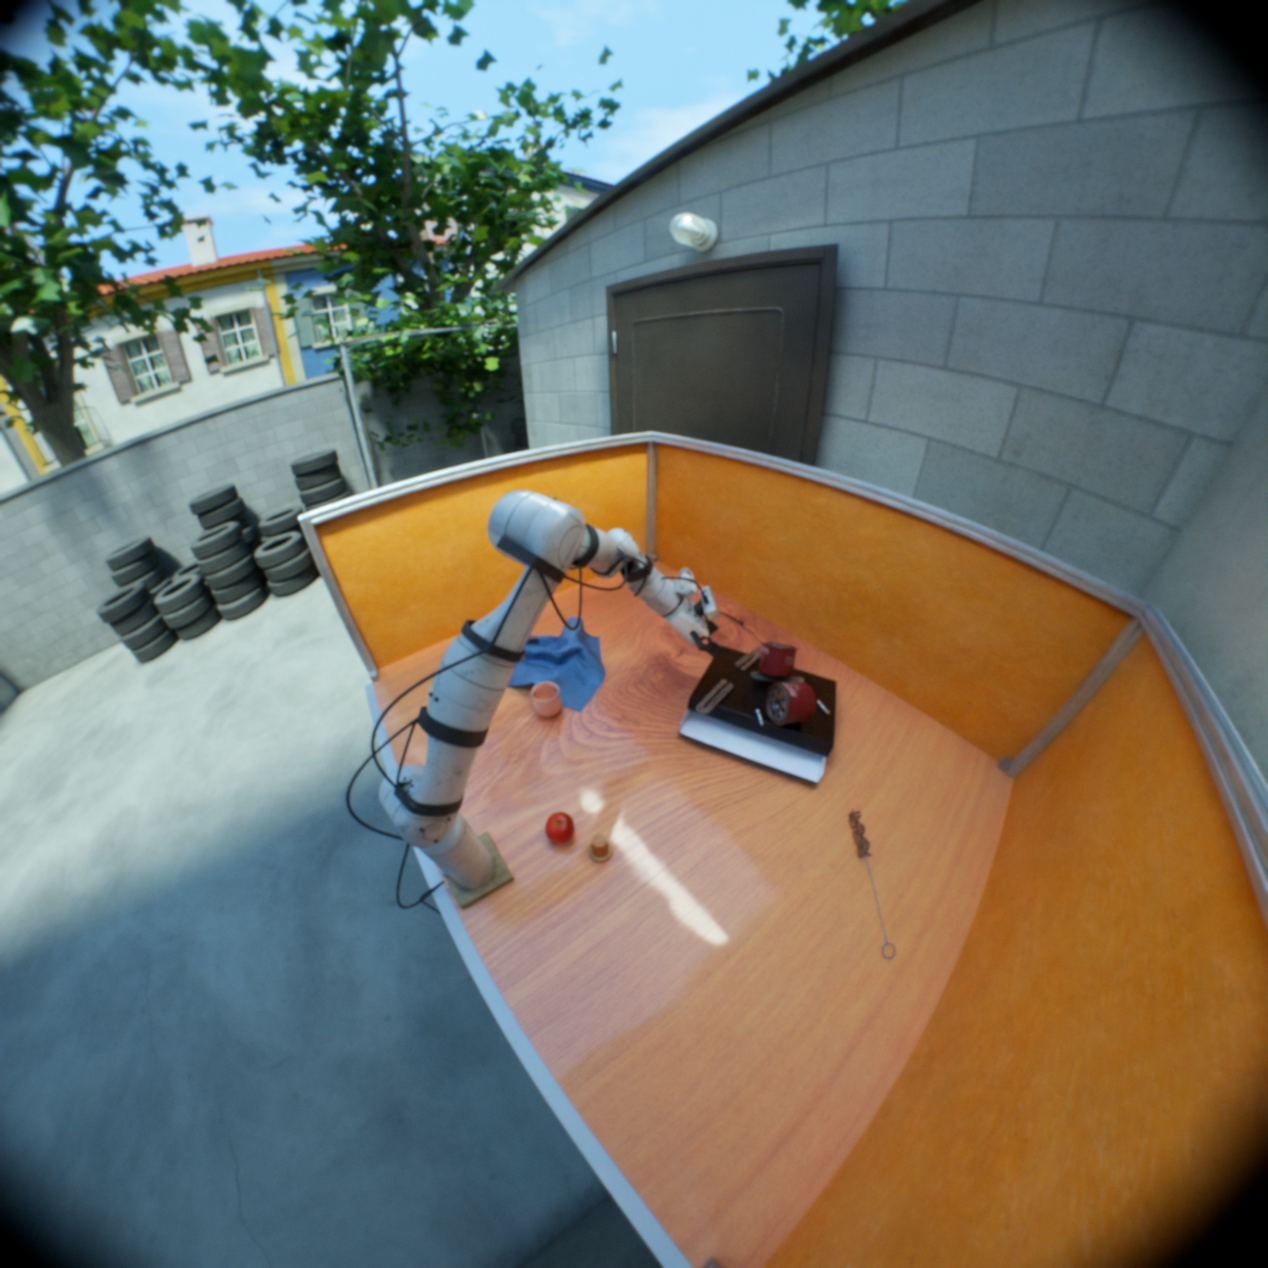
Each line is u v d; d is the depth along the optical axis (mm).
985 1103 165
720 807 767
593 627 1316
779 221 767
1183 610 306
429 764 427
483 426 5081
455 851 519
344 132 2238
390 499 952
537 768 869
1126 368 341
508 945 546
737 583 1372
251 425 3198
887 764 800
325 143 2501
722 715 903
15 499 1584
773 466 1025
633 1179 246
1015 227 372
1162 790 217
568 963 524
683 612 797
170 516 2944
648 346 1372
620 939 558
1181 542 344
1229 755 135
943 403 716
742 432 1240
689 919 581
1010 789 665
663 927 572
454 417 4814
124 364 4299
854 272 711
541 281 1722
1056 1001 190
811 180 627
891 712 932
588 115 2812
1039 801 504
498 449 5514
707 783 819
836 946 498
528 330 2027
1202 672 234
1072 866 308
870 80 364
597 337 1626
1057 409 494
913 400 778
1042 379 493
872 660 1018
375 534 970
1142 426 358
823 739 791
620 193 1093
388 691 1080
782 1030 401
